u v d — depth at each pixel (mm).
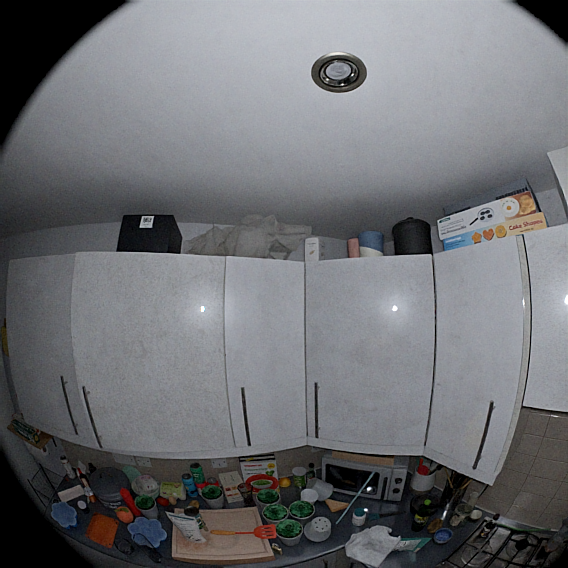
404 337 712
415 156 512
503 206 461
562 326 297
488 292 507
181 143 407
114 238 741
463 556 267
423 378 679
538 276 365
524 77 119
